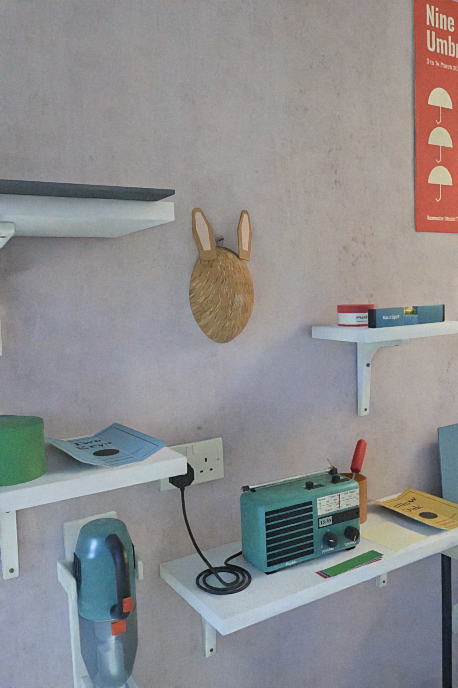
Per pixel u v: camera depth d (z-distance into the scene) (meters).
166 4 1.114
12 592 1.027
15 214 0.758
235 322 1.178
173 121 1.135
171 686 1.202
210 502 1.226
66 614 1.079
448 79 1.519
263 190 1.251
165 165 1.131
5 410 1.004
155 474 0.882
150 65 1.104
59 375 1.048
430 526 1.297
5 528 0.994
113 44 1.066
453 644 1.668
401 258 1.475
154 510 1.160
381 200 1.429
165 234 1.139
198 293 1.157
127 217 0.837
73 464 0.889
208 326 1.175
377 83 1.401
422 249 1.512
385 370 1.468
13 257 0.997
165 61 1.119
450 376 1.597
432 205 1.518
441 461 1.532
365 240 1.409
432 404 1.565
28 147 1.000
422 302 1.523
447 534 1.251
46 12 1.002
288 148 1.278
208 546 1.229
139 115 1.099
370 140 1.400
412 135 1.471
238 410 1.249
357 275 1.402
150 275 1.128
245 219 1.208
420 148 1.481
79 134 1.043
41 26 1.000
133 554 1.040
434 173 1.512
